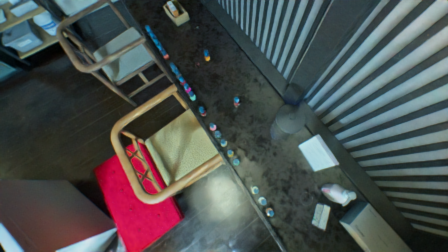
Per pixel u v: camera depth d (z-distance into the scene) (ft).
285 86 3.539
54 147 6.150
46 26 6.813
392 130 2.184
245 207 5.610
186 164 4.637
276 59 3.538
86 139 6.253
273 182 2.973
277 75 3.617
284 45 2.995
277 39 3.075
